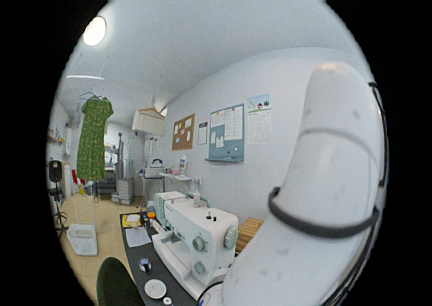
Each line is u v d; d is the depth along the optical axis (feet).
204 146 4.492
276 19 1.379
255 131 3.136
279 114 2.675
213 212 1.195
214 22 1.943
